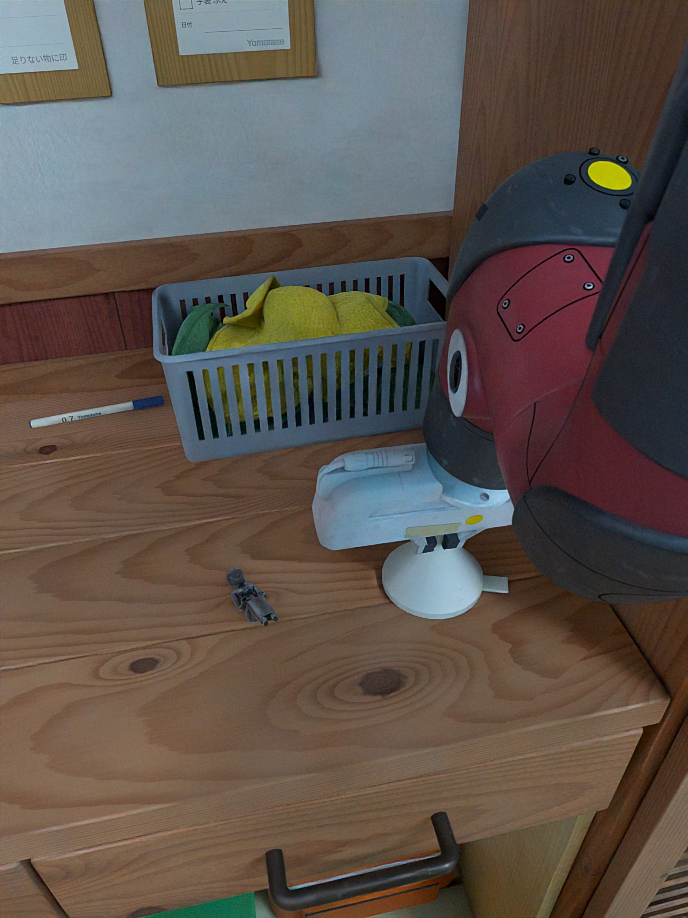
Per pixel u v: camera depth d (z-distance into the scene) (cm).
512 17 57.7
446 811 51.7
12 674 51.3
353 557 60.0
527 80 56.8
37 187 69.5
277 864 48.9
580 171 27.9
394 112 72.1
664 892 68.6
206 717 48.2
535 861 75.5
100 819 42.9
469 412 31.1
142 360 81.3
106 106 66.5
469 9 65.8
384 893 99.4
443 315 87.1
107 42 63.4
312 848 50.9
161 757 45.9
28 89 63.8
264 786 44.4
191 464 70.9
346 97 70.3
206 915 90.7
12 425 77.2
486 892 96.9
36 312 76.4
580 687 49.4
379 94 70.8
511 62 59.1
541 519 21.7
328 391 68.6
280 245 76.4
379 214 78.4
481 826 54.6
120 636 53.9
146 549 61.3
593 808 57.0
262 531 62.8
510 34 58.5
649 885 64.9
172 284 74.8
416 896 102.3
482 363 29.4
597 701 48.4
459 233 76.9
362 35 67.2
